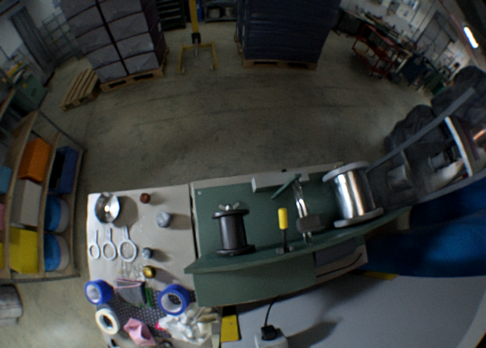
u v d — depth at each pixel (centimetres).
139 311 49.5
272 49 194.8
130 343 41.7
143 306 50.2
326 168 78.2
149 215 66.5
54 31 161.2
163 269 58.4
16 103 143.9
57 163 139.3
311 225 39.3
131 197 68.9
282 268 38.3
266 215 67.7
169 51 238.1
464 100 24.6
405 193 100.8
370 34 291.5
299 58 210.0
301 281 36.9
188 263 60.2
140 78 208.7
